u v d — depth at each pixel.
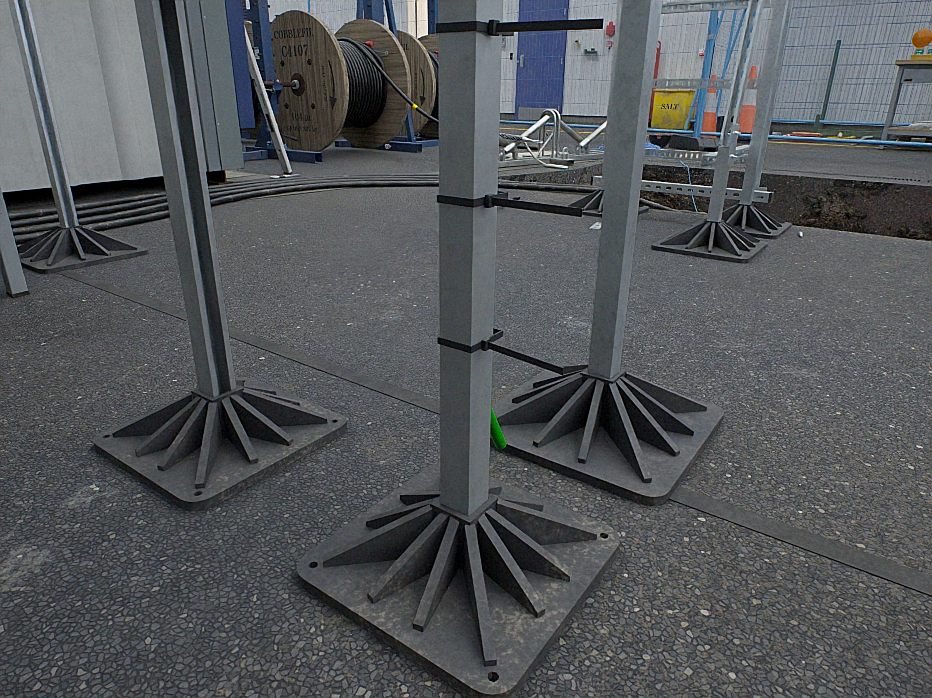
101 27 3.012
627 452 0.969
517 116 12.071
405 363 1.346
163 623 0.687
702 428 1.067
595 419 1.003
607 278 0.989
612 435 1.027
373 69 5.328
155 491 0.911
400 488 0.897
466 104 0.562
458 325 0.646
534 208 0.575
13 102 2.817
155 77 0.829
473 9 0.530
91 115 3.086
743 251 2.264
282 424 1.057
